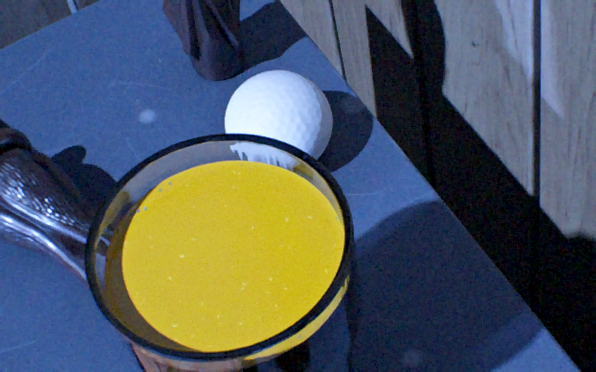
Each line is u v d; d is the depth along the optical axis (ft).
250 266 1.402
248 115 1.799
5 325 1.816
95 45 2.070
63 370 1.767
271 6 2.068
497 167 2.299
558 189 2.095
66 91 2.027
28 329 1.808
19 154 1.834
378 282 1.782
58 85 2.035
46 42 2.086
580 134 1.907
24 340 1.799
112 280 1.413
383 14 2.427
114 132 1.973
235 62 1.979
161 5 2.098
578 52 1.774
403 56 2.449
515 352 1.702
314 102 1.810
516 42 1.945
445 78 2.305
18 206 1.781
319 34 2.887
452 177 2.559
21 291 1.842
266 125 1.789
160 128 1.966
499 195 2.365
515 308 1.736
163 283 1.404
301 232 1.417
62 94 2.024
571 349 2.442
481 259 1.781
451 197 2.632
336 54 2.852
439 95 2.380
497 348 1.708
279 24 2.046
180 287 1.399
